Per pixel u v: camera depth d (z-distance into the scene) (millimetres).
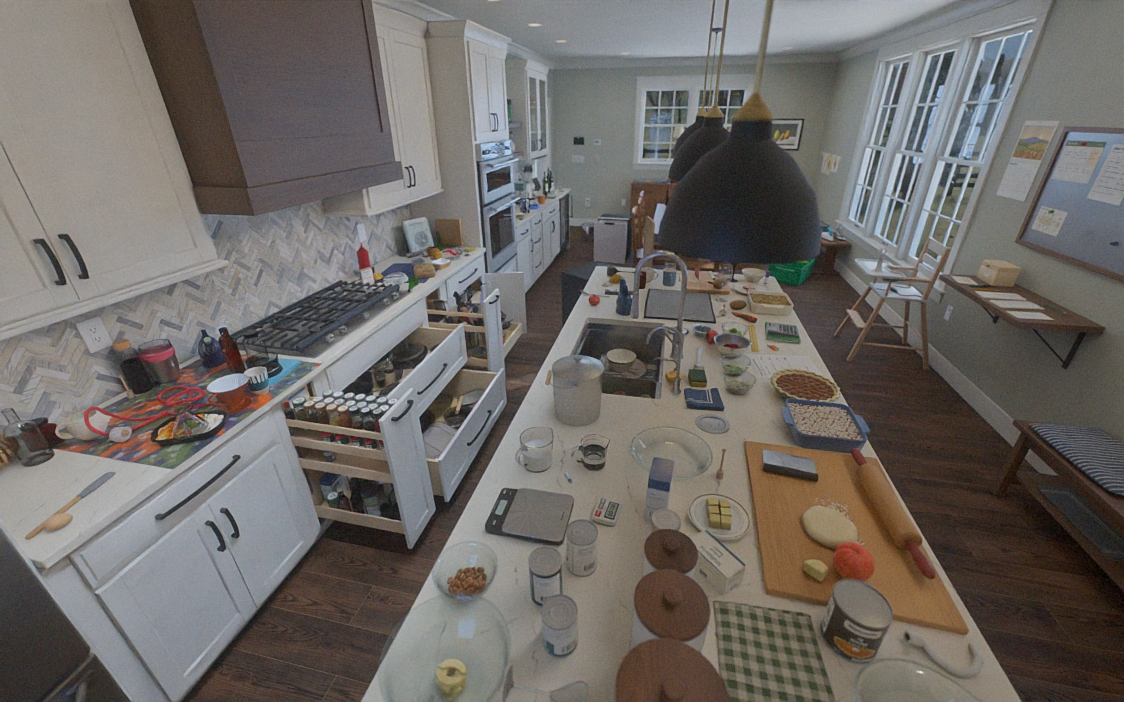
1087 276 2541
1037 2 3061
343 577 2128
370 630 1906
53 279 1387
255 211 1759
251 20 1701
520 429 1644
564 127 8111
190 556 1576
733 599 1058
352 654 1820
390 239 3630
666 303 2701
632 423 1671
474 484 2673
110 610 1344
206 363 2046
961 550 2238
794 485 1357
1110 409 2352
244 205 1747
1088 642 1852
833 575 1089
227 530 1699
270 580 1919
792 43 5850
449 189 3733
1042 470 2699
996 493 2551
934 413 3259
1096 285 2485
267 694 1696
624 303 2511
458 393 3198
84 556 1269
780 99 7250
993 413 3117
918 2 3770
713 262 5033
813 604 1045
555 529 1212
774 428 1635
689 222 731
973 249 3487
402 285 3045
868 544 1167
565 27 4679
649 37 5335
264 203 1795
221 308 2266
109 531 1327
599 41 5598
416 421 2062
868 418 3213
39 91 1328
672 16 4198
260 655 1820
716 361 2080
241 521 1766
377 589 2073
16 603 1051
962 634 984
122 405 1792
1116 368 2340
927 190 4290
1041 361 2788
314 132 2049
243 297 2382
